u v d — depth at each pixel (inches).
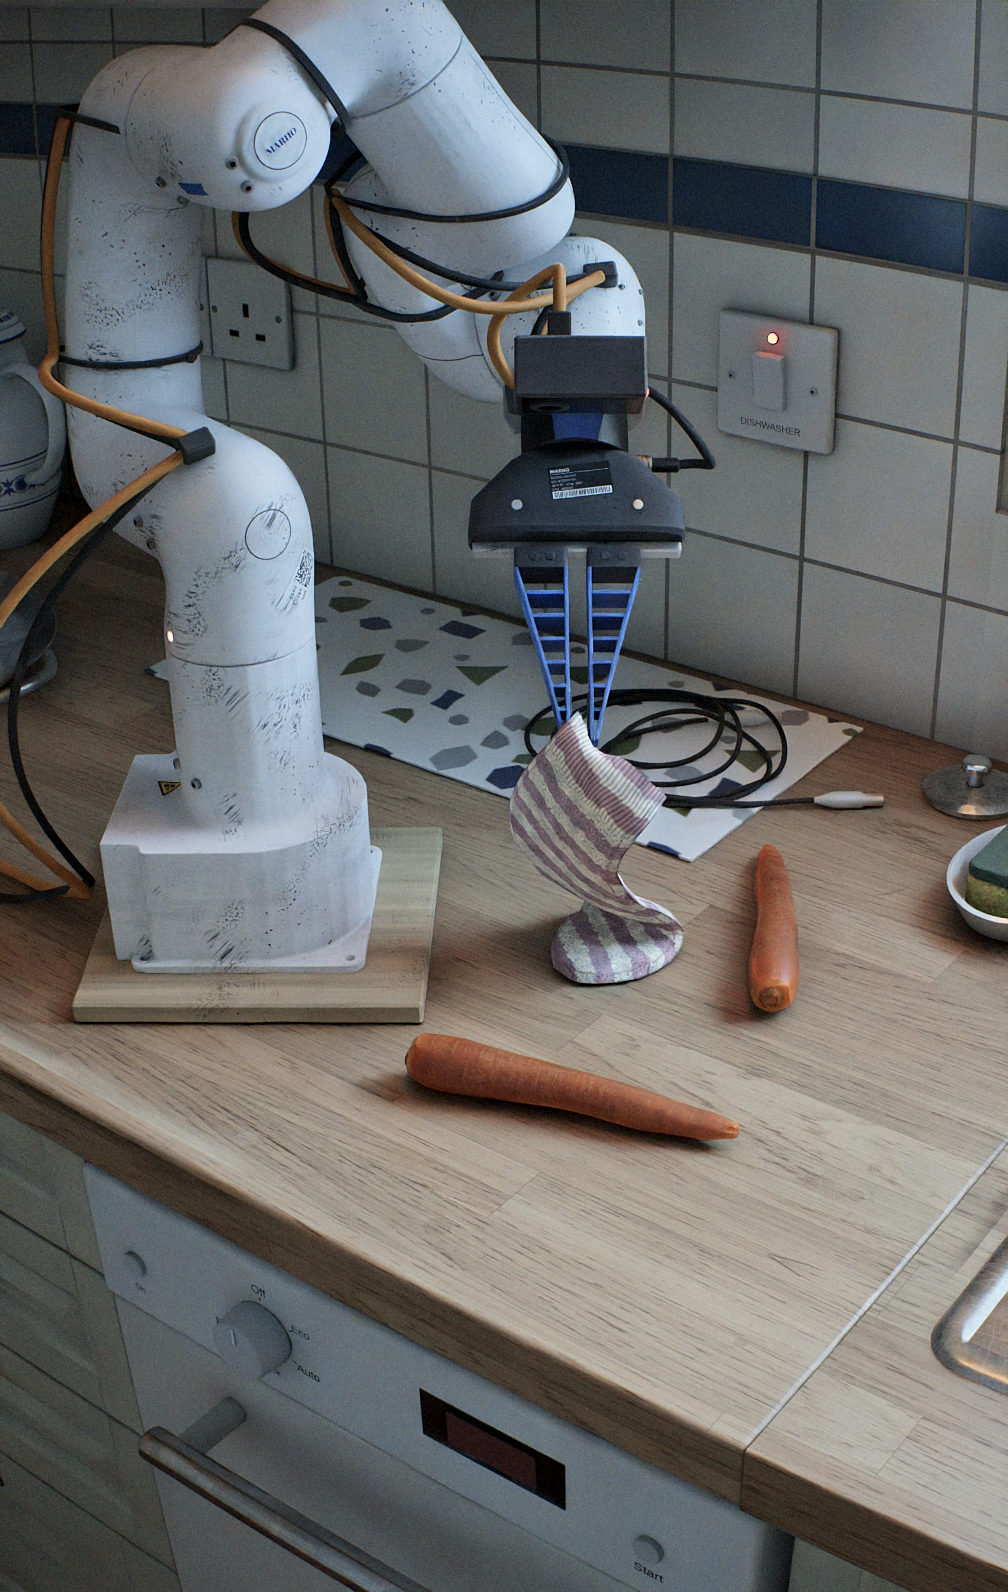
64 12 58.60
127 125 35.65
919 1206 36.38
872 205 45.85
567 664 40.19
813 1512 30.97
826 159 46.03
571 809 40.11
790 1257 35.27
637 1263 35.20
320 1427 41.63
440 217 38.20
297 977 42.10
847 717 53.47
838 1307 34.13
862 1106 38.99
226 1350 40.40
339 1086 39.71
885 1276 34.78
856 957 43.52
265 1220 36.73
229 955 42.15
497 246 38.88
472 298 41.15
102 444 40.23
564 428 40.18
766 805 49.04
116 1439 49.40
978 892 44.18
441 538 59.50
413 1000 41.35
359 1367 39.15
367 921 43.60
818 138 45.87
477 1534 39.84
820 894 45.76
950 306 45.98
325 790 42.50
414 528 59.98
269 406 61.29
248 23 34.41
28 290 65.70
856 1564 30.94
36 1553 57.53
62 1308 47.91
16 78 61.29
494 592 59.22
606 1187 37.01
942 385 47.15
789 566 52.43
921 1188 36.82
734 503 52.56
